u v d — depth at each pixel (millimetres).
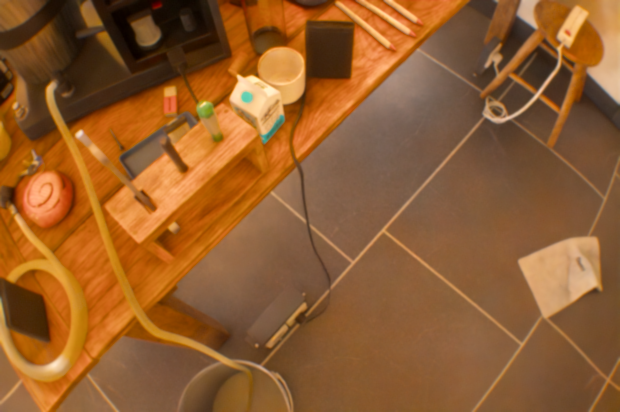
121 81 734
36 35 621
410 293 1386
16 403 1274
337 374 1305
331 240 1464
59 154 743
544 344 1301
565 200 1480
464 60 1722
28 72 701
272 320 1268
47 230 689
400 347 1326
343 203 1512
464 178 1528
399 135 1604
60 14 645
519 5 1488
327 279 1414
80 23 735
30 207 669
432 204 1496
